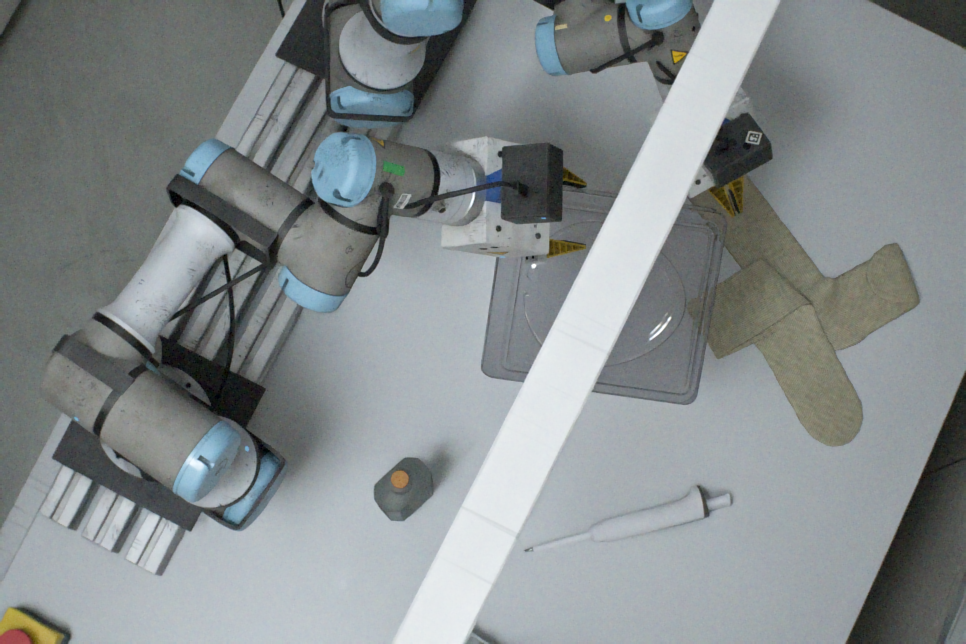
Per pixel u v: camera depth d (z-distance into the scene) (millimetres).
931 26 2774
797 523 1752
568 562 1743
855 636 2195
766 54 1868
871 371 1788
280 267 1769
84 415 1304
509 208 1363
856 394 1780
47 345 2646
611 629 1728
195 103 2736
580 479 1762
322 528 1750
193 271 1353
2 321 2655
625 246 893
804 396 1778
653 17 1480
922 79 1863
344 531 1749
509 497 864
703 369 1788
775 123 1849
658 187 901
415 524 1751
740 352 1792
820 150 1843
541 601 1734
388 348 1792
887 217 1826
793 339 1790
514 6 1878
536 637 1726
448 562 857
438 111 1850
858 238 1821
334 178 1309
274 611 1731
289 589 1736
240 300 1761
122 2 2776
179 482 1292
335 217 1334
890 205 1829
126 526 1719
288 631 1726
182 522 1704
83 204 2698
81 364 1299
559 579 1739
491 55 1865
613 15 1516
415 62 1584
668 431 1774
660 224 896
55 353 1303
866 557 1744
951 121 1852
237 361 1747
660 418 1777
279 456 1535
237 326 1787
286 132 1817
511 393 1782
